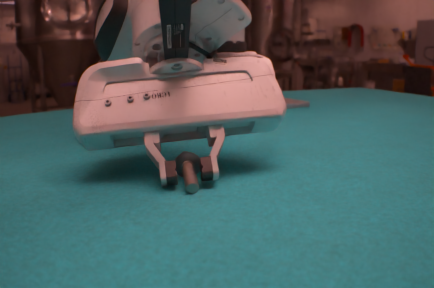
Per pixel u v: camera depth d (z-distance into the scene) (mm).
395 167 345
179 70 318
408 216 232
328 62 8484
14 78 8329
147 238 212
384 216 235
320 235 213
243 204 263
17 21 3101
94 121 287
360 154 395
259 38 4649
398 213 238
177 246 203
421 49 5890
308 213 245
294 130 529
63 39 3101
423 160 367
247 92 318
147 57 353
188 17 275
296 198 273
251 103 313
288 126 560
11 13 7899
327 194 279
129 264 182
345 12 7748
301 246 201
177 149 423
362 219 232
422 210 240
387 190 283
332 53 8323
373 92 1180
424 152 400
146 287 163
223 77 326
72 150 419
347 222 229
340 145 437
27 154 400
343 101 897
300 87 8861
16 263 175
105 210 250
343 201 264
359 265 178
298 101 790
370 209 248
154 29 319
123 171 340
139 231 220
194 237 214
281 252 195
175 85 316
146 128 292
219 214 246
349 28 7521
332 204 259
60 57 3226
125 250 197
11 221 225
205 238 213
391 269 171
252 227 227
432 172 325
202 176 292
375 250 192
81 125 284
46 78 3395
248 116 308
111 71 306
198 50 343
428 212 236
